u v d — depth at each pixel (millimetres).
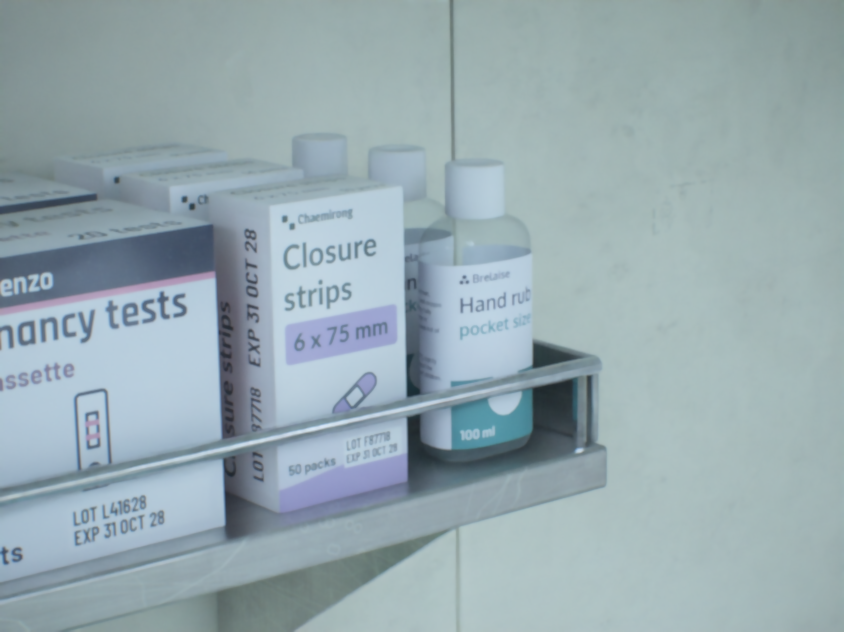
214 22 1048
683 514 1323
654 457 1297
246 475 868
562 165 1209
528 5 1173
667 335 1286
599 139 1224
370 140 1121
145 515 815
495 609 1236
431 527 886
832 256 1370
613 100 1225
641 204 1254
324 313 851
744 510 1358
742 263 1317
